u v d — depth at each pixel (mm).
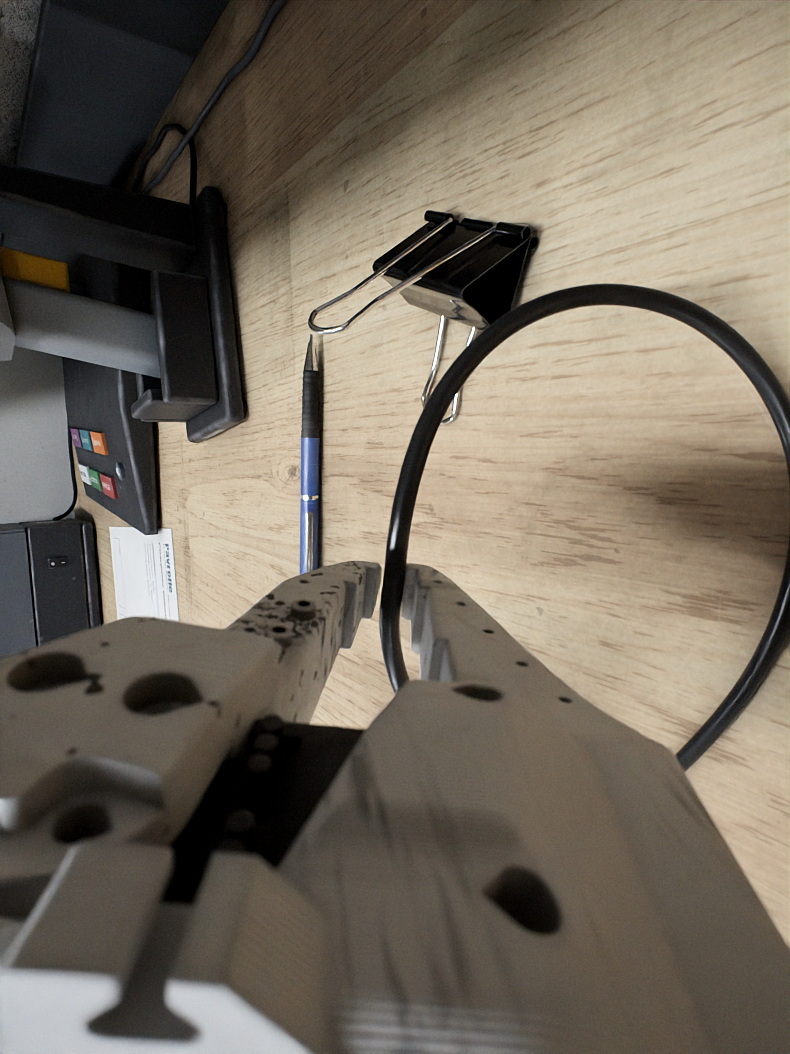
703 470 148
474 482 215
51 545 829
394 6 229
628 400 163
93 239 364
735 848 149
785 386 132
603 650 176
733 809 149
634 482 163
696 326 125
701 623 151
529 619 199
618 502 168
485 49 194
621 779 53
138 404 376
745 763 145
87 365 636
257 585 389
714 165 140
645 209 154
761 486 137
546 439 187
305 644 81
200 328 368
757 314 135
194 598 504
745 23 132
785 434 127
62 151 516
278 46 306
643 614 164
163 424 537
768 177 131
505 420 200
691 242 145
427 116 219
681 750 154
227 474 417
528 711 53
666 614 159
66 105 449
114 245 372
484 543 213
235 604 425
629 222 158
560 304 119
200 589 488
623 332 162
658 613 161
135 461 542
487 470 209
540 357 186
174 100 441
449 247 194
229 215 376
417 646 110
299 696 81
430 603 99
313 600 95
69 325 341
